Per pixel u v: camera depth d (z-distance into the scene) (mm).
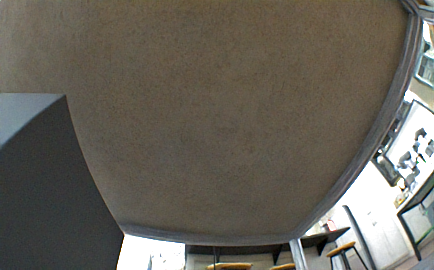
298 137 445
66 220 153
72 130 176
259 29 298
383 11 235
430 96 1426
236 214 649
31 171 103
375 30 271
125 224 707
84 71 322
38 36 243
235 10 277
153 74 343
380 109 397
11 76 278
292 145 460
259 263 1472
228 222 686
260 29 298
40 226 102
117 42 297
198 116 403
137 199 588
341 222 2706
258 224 712
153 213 642
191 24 291
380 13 241
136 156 467
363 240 2097
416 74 1550
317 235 1439
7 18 161
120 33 287
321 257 1508
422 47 1279
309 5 263
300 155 482
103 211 263
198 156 470
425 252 566
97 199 244
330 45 308
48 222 117
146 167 492
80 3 230
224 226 708
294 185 561
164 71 341
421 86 1620
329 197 604
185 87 363
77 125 402
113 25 275
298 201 624
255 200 597
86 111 380
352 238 2271
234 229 730
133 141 438
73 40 276
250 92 373
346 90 368
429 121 1190
